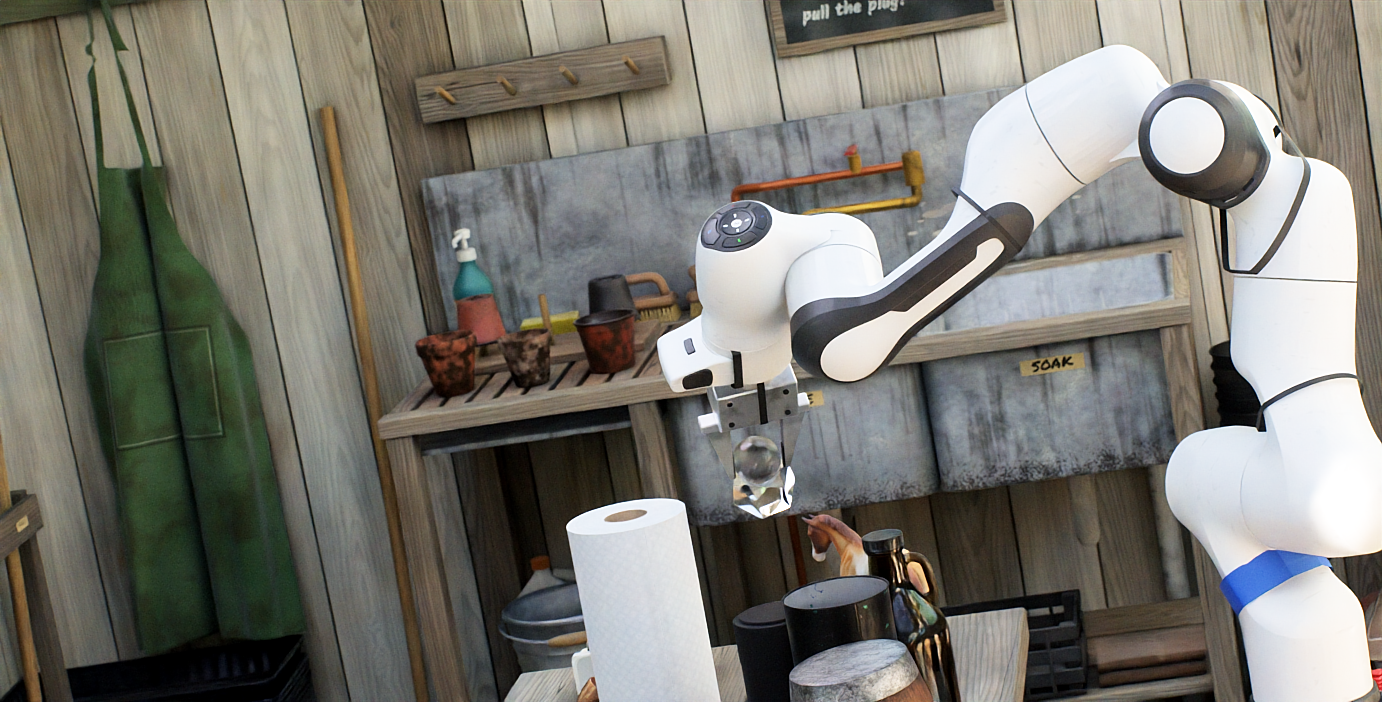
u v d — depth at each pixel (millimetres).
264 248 5668
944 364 4967
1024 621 3455
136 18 5611
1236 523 2879
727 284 3009
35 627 5358
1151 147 2836
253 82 5606
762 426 5028
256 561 5633
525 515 5708
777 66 5474
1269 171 2847
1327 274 2836
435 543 5107
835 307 2956
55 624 5384
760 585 5676
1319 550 2823
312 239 5653
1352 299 2861
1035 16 5396
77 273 5726
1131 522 5559
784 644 3047
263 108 5614
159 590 5676
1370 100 5349
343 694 5829
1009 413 4970
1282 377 2835
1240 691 4960
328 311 5677
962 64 5430
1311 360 2833
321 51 5578
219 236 5675
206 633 5752
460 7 5527
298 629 5686
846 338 2957
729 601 5599
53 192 5700
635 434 5005
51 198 5703
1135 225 5410
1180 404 4877
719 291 3018
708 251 3003
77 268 5724
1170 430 4941
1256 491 2847
